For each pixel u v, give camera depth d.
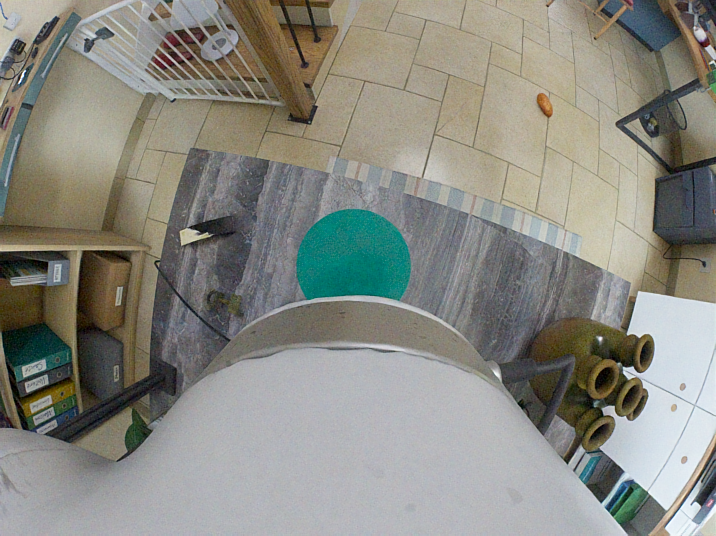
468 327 0.411
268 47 0.608
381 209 0.406
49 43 0.260
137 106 1.033
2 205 0.344
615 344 0.267
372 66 1.082
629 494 0.622
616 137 1.039
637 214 1.060
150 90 0.997
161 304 0.429
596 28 0.975
